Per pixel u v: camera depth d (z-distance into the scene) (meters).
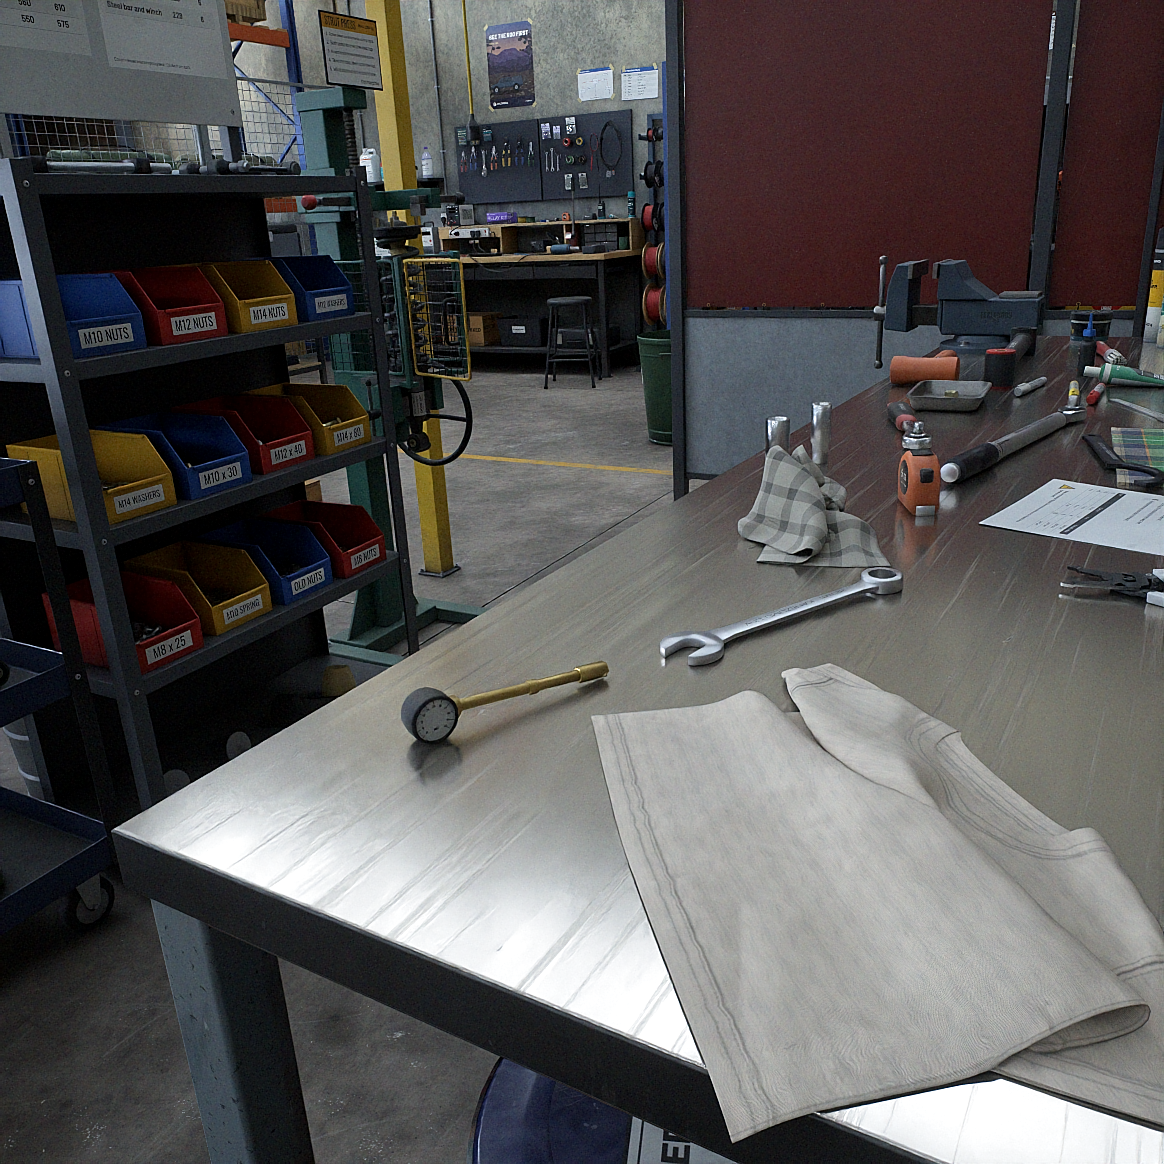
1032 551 0.982
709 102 3.617
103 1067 1.538
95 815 1.986
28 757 2.184
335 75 2.457
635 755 0.647
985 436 1.454
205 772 2.123
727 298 3.815
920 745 0.631
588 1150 0.639
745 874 0.526
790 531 1.024
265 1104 0.663
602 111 7.741
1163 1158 0.364
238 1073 0.639
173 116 2.098
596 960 0.475
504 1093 0.694
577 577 0.975
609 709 0.713
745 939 0.480
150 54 2.034
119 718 2.165
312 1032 1.584
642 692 0.736
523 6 7.776
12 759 2.467
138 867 0.597
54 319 1.573
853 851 0.522
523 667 0.786
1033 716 0.674
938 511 1.121
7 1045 1.589
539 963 0.475
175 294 1.937
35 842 1.880
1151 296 2.215
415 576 3.596
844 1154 0.387
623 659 0.791
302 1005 1.640
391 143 3.120
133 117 2.019
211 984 0.614
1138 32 2.968
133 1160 1.381
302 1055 1.541
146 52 2.025
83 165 1.659
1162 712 0.671
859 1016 0.431
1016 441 1.333
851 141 3.434
